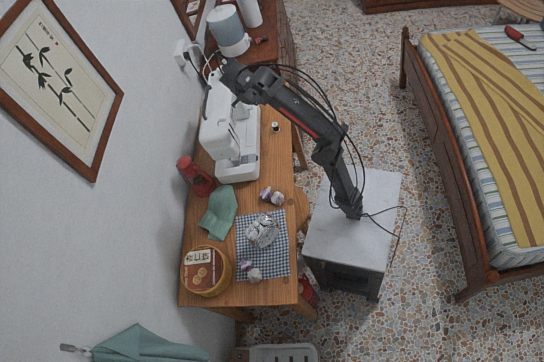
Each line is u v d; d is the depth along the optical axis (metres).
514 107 1.381
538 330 1.298
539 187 1.163
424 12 2.738
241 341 1.720
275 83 0.754
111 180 0.918
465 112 1.449
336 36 2.820
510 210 1.160
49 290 0.622
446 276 1.609
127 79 1.047
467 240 1.335
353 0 3.075
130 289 0.921
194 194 1.377
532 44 1.540
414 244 1.751
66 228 0.713
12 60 0.566
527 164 1.230
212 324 1.439
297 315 1.724
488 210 1.206
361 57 2.603
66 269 0.688
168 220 1.220
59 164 0.716
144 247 1.036
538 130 1.283
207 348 1.341
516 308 1.399
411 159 2.022
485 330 1.401
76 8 0.790
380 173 1.202
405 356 1.464
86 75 0.822
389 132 2.167
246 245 1.199
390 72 2.442
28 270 0.576
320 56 2.726
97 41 0.890
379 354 1.506
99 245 0.823
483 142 1.345
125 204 0.971
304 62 2.734
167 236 1.194
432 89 1.605
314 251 1.118
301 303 1.233
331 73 2.587
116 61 0.987
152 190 1.138
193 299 1.140
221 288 1.111
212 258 1.129
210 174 1.409
